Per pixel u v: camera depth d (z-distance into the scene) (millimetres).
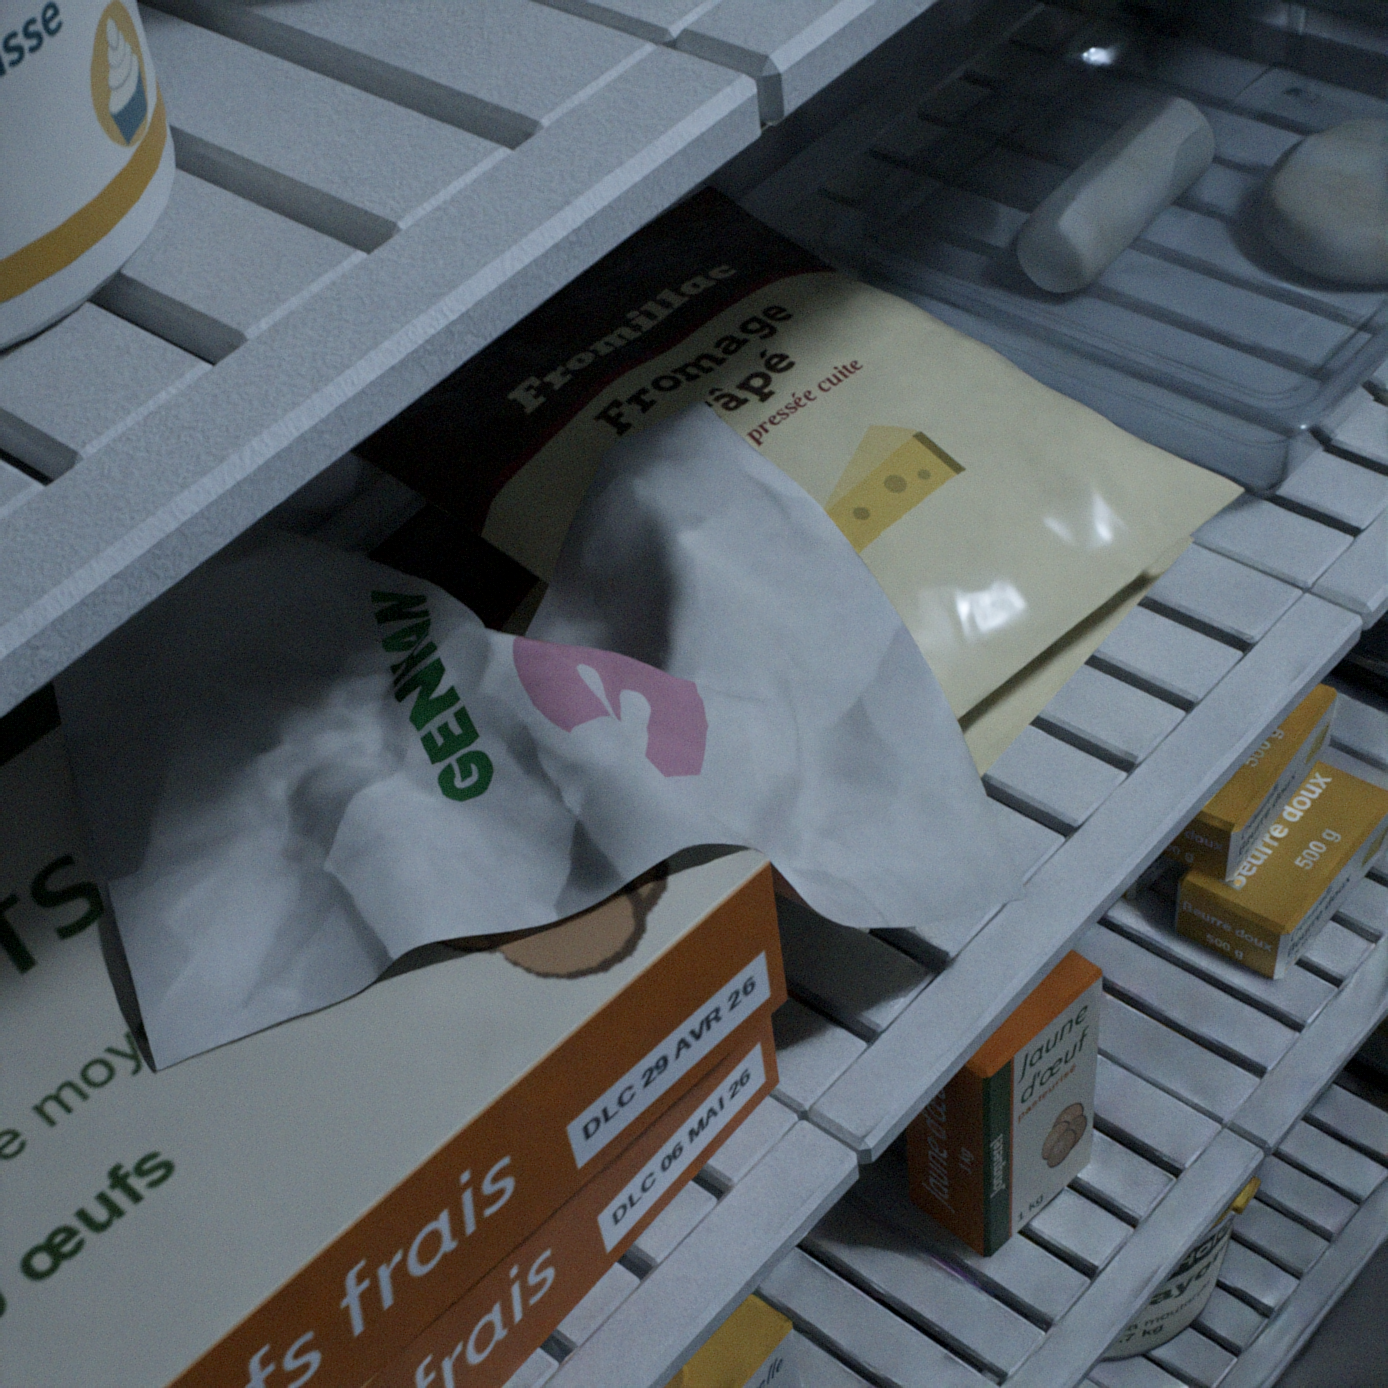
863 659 797
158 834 713
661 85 450
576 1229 726
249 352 412
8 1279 616
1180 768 867
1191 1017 1298
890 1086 793
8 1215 629
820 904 725
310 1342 628
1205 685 893
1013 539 825
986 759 847
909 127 1175
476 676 718
